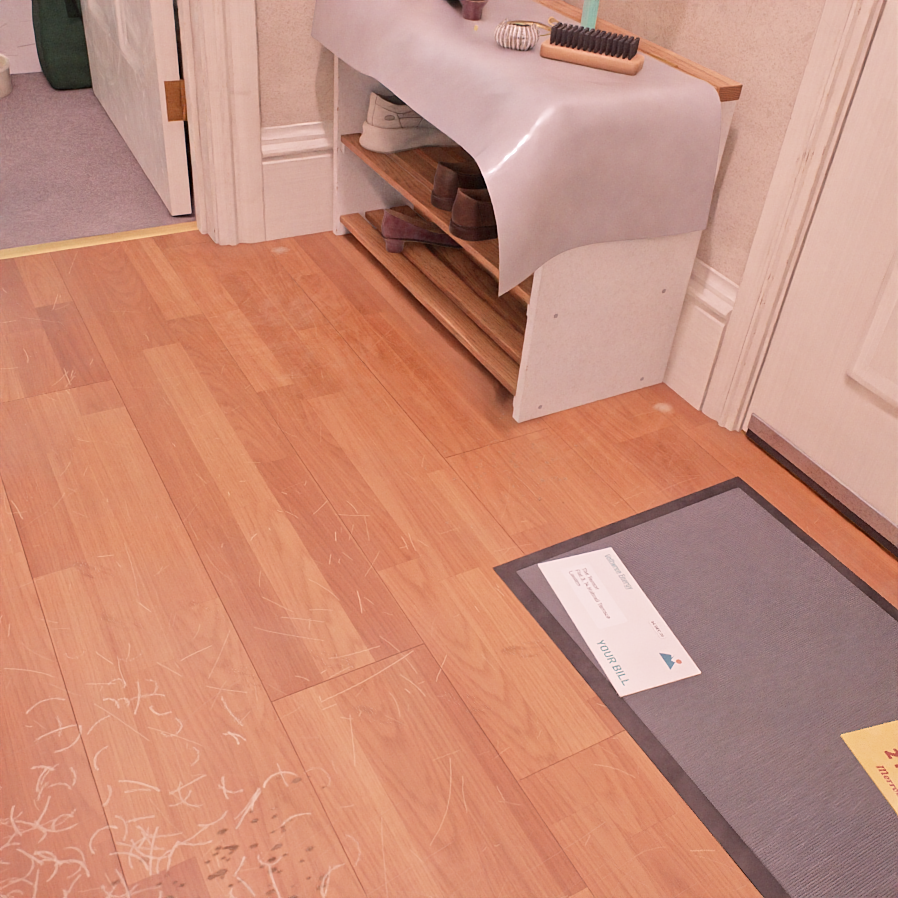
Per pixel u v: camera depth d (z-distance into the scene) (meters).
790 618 1.215
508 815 0.973
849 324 1.296
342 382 1.550
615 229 1.346
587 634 1.162
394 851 0.933
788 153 1.292
